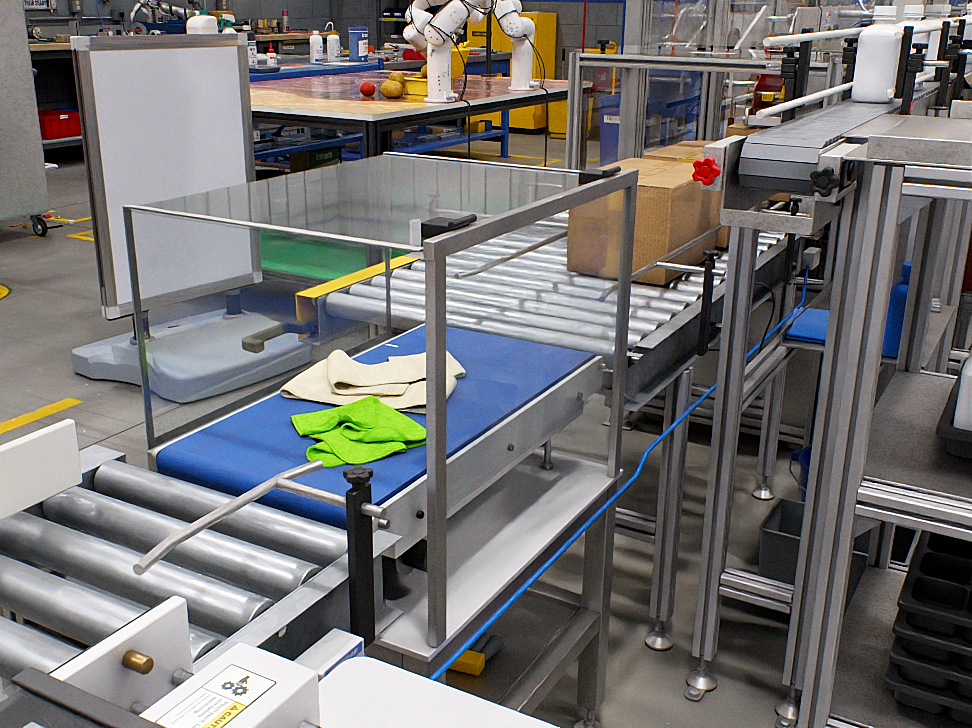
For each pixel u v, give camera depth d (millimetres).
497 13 4629
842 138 1644
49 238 5689
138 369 3554
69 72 8545
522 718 819
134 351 3564
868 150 1367
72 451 1199
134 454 3063
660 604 2166
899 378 1936
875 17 2050
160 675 734
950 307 2405
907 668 1675
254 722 652
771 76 3159
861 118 1823
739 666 2132
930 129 1680
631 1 2894
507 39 9961
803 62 1789
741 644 2205
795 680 1965
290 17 10817
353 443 1371
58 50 7665
